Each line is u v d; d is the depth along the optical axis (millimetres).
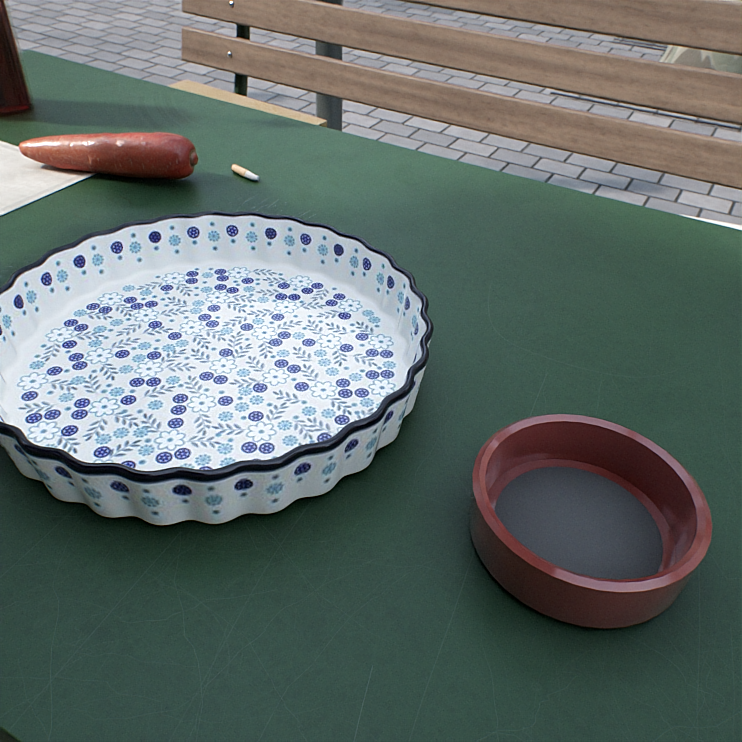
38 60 911
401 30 1221
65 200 623
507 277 554
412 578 338
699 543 317
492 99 1189
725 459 409
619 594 299
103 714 285
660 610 320
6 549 343
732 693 302
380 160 720
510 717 290
